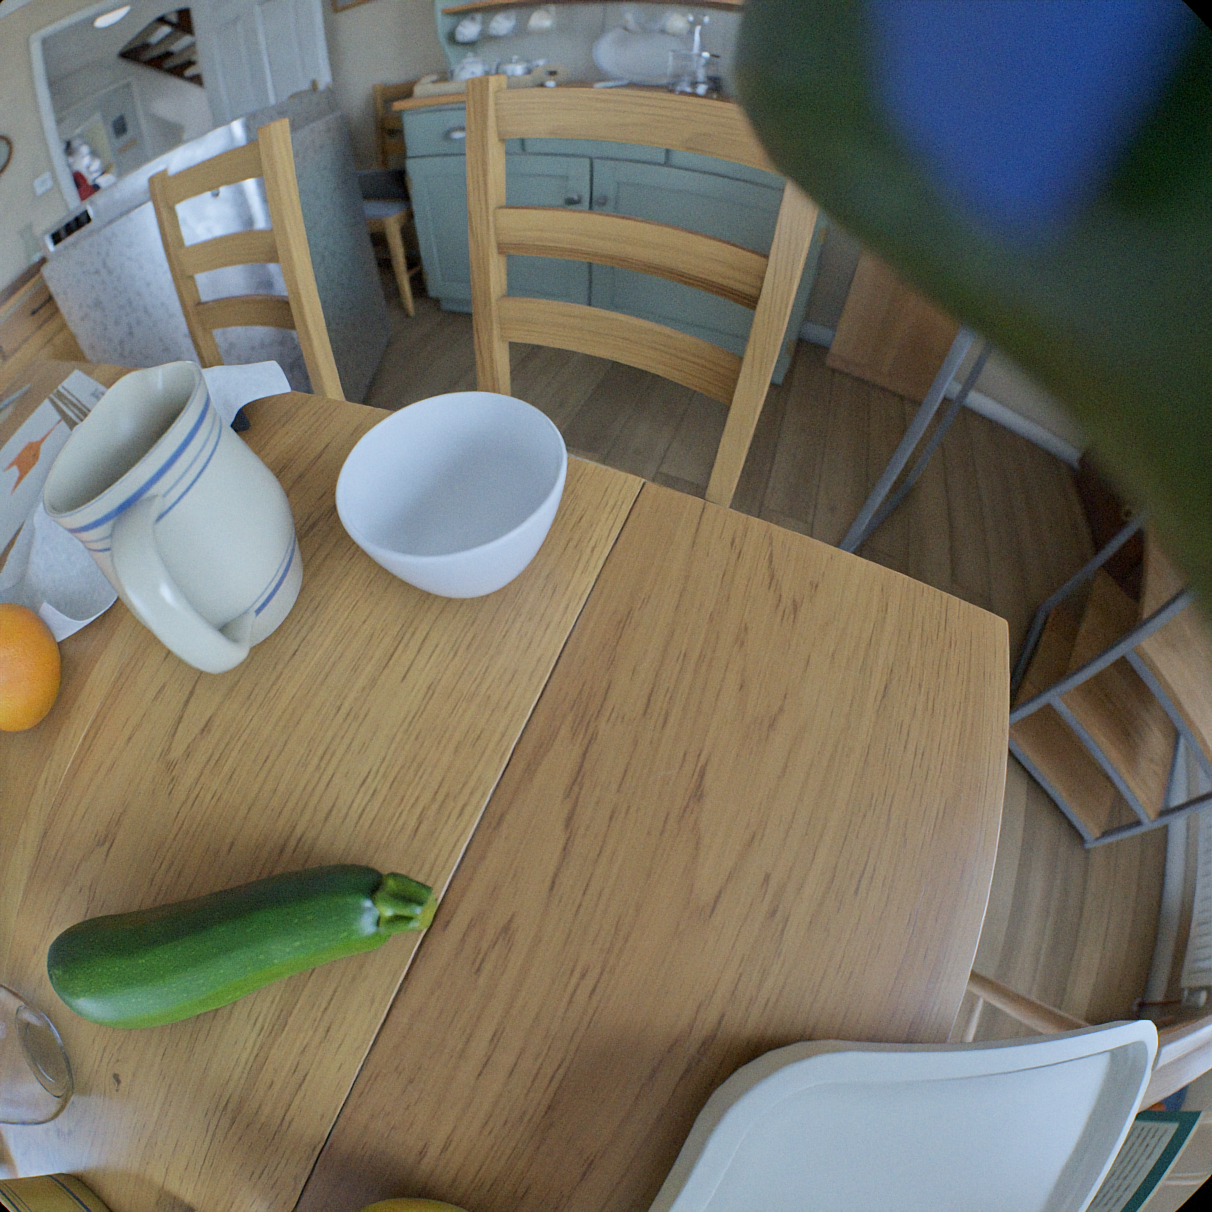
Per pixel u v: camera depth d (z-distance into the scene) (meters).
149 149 2.120
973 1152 0.085
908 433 0.766
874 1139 0.102
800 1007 0.149
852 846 0.182
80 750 0.185
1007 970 0.664
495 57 1.085
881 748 0.203
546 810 0.192
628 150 1.014
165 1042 0.117
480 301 0.563
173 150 0.512
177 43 1.448
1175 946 0.499
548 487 0.224
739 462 0.581
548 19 0.835
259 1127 0.105
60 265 0.576
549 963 0.161
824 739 0.206
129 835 0.168
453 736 0.206
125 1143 0.069
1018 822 0.834
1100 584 0.859
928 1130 0.099
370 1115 0.120
